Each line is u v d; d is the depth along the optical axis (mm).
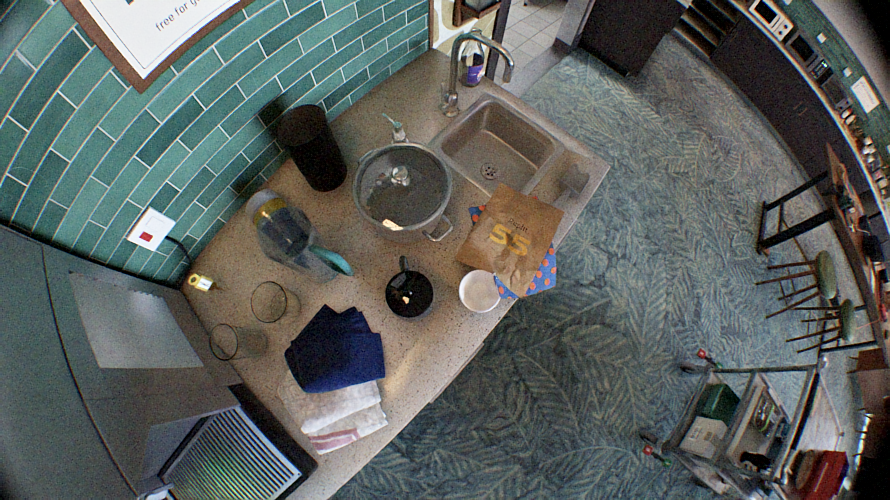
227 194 643
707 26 2087
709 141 1906
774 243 1524
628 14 1568
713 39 2003
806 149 1659
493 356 1477
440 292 656
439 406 1408
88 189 316
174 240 563
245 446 484
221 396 468
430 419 1389
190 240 619
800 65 1243
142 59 274
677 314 1517
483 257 668
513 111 788
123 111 307
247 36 415
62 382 167
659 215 1697
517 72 1999
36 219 232
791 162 1942
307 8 464
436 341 627
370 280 662
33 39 102
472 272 641
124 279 434
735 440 757
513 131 850
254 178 688
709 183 1783
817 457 400
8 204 168
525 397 1416
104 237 391
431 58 848
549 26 2198
